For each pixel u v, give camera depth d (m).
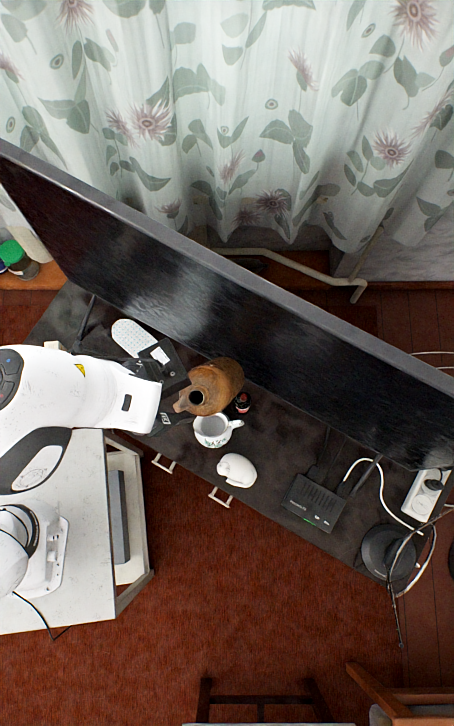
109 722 1.829
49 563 1.225
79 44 0.903
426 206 1.312
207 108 1.045
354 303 2.180
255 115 1.092
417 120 0.979
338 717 1.830
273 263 2.168
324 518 1.265
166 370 0.679
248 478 1.273
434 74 0.872
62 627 1.899
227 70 0.895
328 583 1.929
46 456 0.592
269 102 1.068
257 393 1.361
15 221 1.492
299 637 1.889
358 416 1.063
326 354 0.840
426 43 0.833
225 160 1.138
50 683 1.858
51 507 1.285
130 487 1.862
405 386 0.786
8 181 0.910
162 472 2.021
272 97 1.055
